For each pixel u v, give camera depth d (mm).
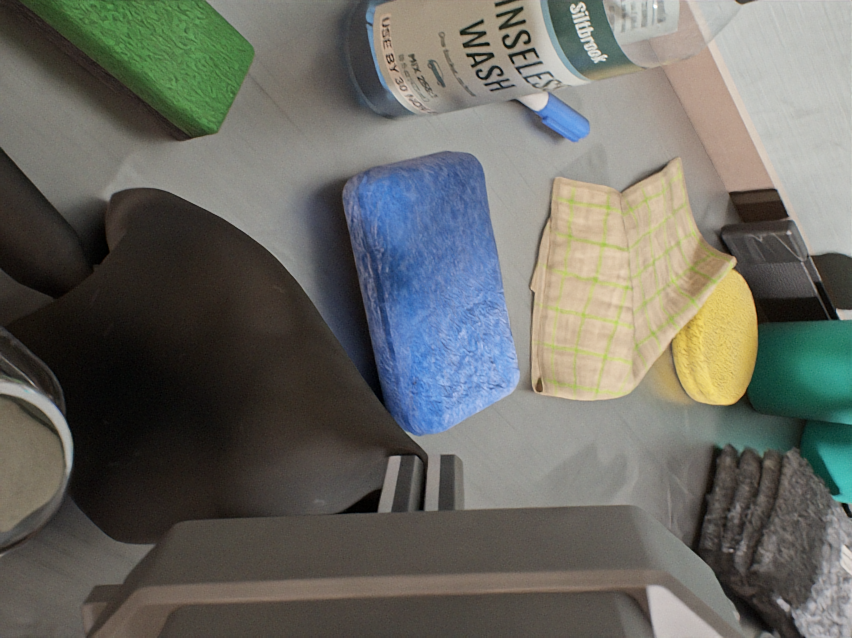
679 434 662
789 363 720
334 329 406
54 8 290
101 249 323
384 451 245
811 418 734
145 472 281
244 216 369
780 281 738
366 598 153
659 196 623
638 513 170
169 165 343
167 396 298
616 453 594
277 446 256
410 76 391
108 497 287
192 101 323
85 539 318
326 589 154
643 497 621
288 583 155
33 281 272
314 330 283
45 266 270
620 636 140
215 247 305
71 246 275
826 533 701
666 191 631
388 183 387
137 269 288
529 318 521
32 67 305
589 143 571
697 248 668
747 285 757
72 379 291
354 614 149
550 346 533
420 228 397
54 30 303
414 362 402
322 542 166
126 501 283
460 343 418
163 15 315
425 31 375
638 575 152
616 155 596
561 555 158
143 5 310
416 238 396
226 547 166
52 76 310
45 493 145
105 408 299
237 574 158
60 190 311
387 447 244
